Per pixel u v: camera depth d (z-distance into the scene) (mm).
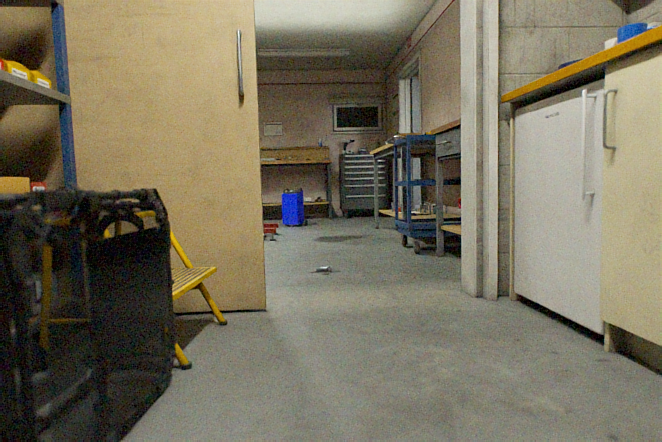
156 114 1749
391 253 3259
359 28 5166
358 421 972
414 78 6074
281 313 1810
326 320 1700
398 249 3443
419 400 1057
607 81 1249
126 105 1738
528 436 897
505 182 1933
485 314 1718
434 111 4629
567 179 1482
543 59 1902
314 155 6922
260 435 928
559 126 1516
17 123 1714
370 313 1774
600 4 1902
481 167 1920
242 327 1644
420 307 1839
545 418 962
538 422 947
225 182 1790
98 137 1740
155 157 1762
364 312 1790
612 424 932
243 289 1830
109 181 1756
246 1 1741
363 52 6119
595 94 1329
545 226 1624
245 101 1771
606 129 1218
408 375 1196
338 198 7103
